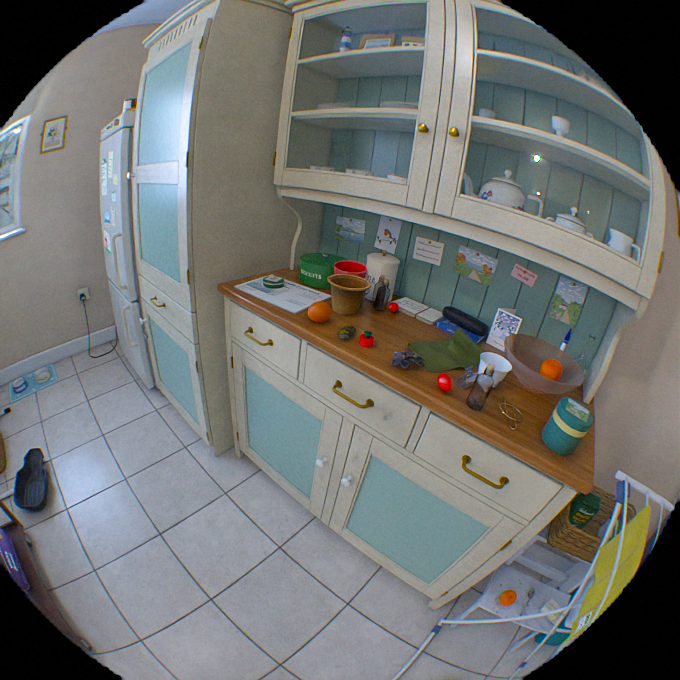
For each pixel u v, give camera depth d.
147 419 1.592
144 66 0.829
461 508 0.676
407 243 1.018
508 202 0.606
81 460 1.249
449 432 0.637
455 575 0.756
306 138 0.973
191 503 1.212
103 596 0.725
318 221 1.214
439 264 0.967
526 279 0.791
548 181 0.667
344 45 0.712
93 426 1.457
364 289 0.865
